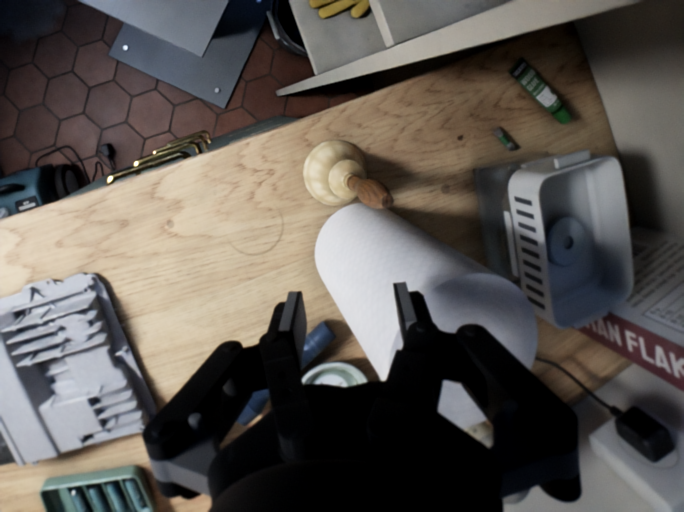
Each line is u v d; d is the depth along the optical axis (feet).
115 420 1.261
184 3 2.107
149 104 4.409
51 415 1.218
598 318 1.199
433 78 1.687
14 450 1.151
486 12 0.831
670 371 1.015
